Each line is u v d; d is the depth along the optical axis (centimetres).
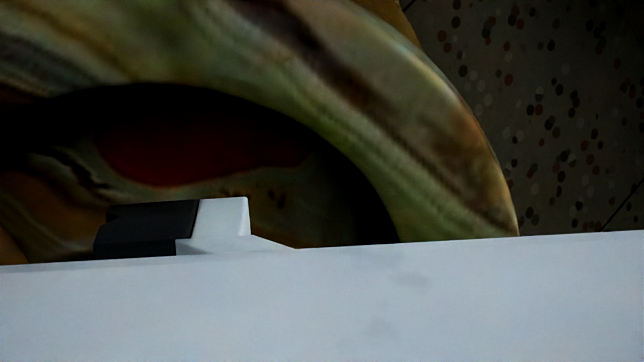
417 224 19.1
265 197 19.1
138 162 18.6
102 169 18.4
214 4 17.5
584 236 12.2
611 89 186.2
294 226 19.4
